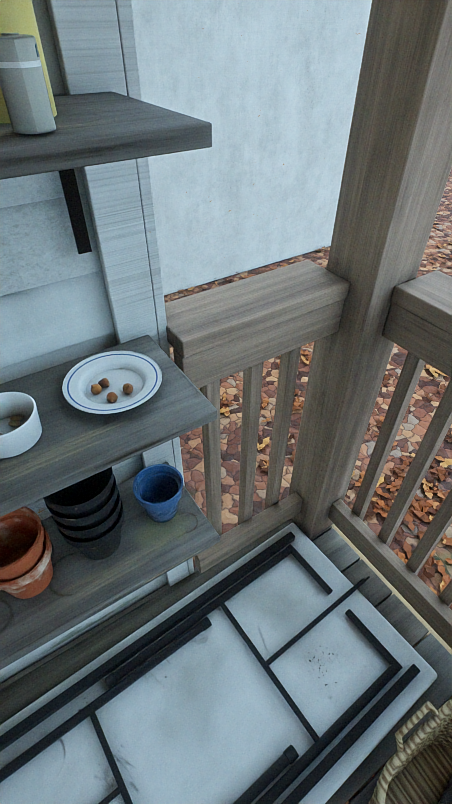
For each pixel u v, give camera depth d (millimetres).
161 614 1325
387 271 866
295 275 940
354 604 1345
